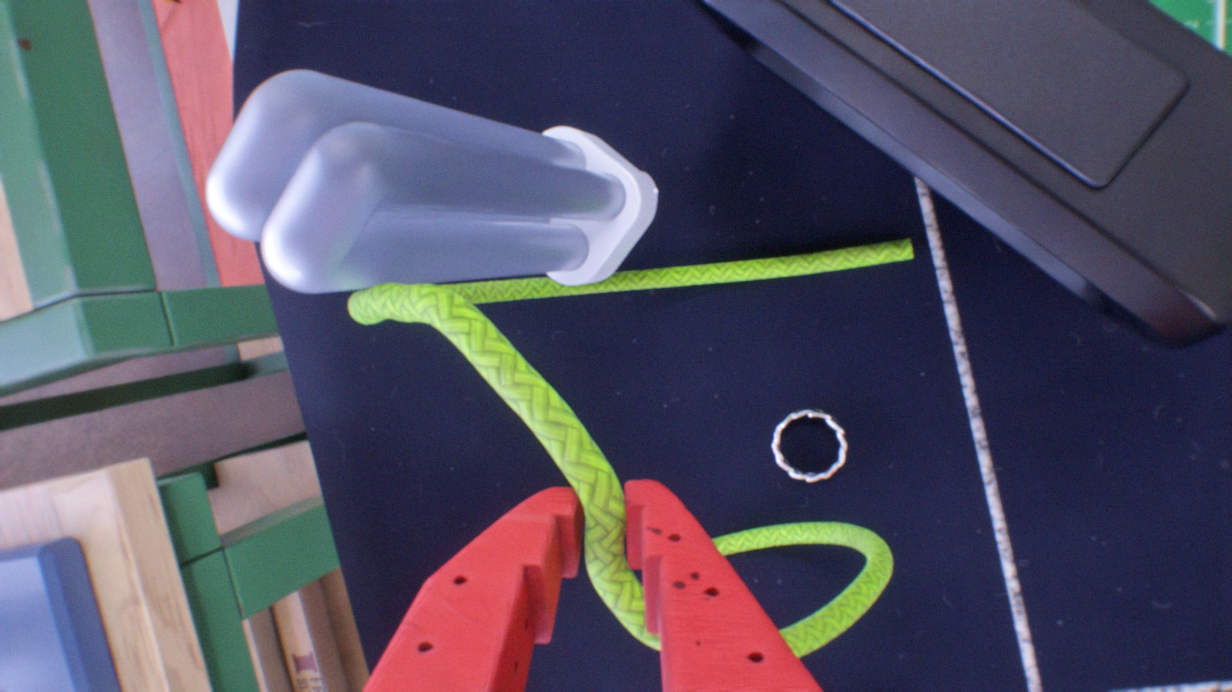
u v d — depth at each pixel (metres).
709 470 0.255
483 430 0.279
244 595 0.340
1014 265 0.221
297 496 0.938
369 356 0.290
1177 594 0.217
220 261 1.055
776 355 0.245
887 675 0.244
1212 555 0.213
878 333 0.235
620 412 0.262
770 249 0.242
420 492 0.289
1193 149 0.141
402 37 0.273
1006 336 0.224
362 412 0.294
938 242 0.227
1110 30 0.142
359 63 0.279
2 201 0.316
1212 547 0.213
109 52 1.294
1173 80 0.140
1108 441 0.219
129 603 0.287
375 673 0.086
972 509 0.232
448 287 0.209
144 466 0.297
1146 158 0.143
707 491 0.256
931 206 0.227
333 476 0.301
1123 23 0.144
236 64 0.295
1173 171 0.142
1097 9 0.145
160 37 1.050
